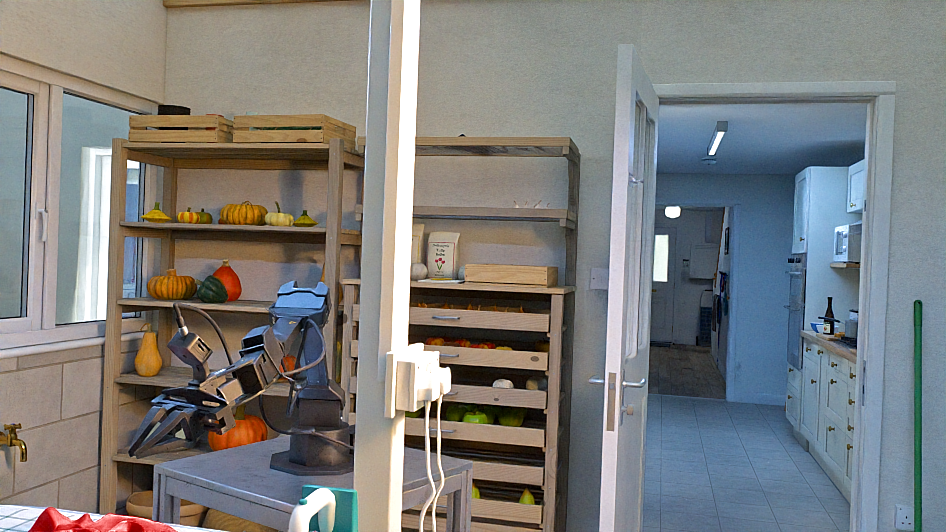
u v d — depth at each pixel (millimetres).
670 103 3220
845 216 5965
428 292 3355
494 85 3340
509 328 2847
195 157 3551
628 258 2473
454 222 3379
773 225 8060
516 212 2933
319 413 1721
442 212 2999
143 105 3596
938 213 2950
